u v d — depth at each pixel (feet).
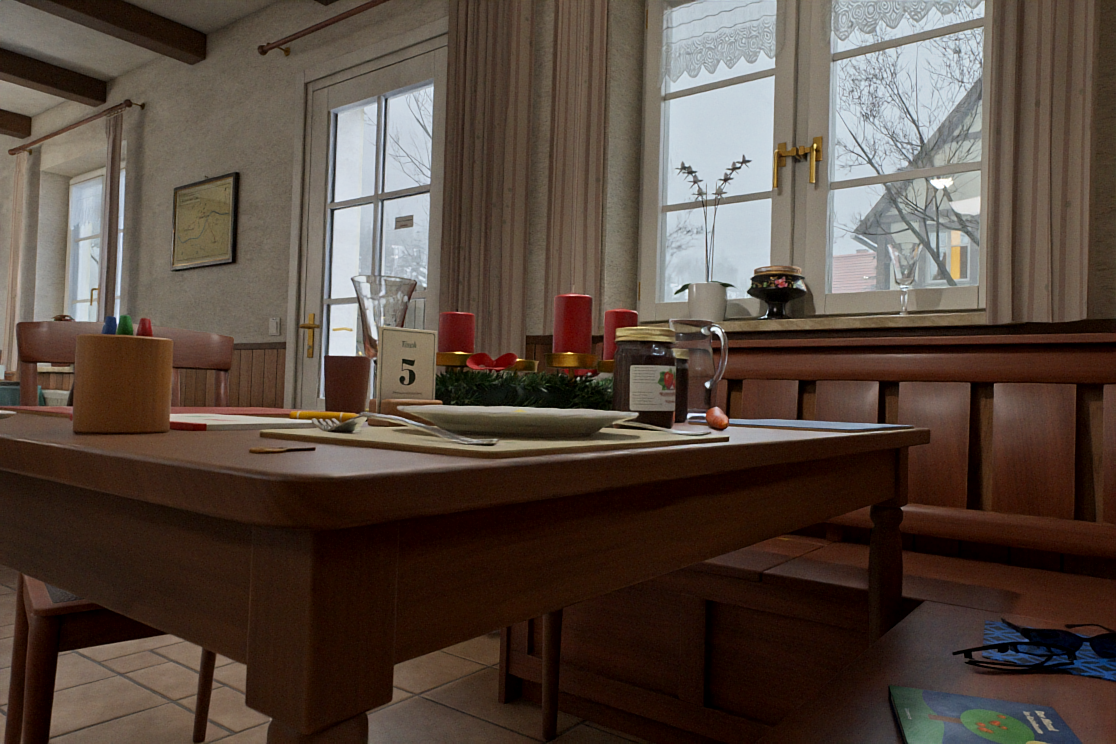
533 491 1.596
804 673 5.081
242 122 12.238
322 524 1.205
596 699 5.959
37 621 3.720
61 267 17.314
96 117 14.646
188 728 5.869
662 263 8.329
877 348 6.203
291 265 11.219
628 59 8.313
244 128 12.196
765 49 7.542
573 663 6.182
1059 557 5.531
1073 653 3.366
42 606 3.749
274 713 1.351
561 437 2.093
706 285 7.263
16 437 1.826
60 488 1.980
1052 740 2.542
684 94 8.191
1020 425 5.556
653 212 8.277
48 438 1.770
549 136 8.094
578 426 2.069
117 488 1.505
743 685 5.327
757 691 5.266
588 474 1.753
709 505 2.539
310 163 11.160
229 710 6.208
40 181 16.988
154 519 1.686
